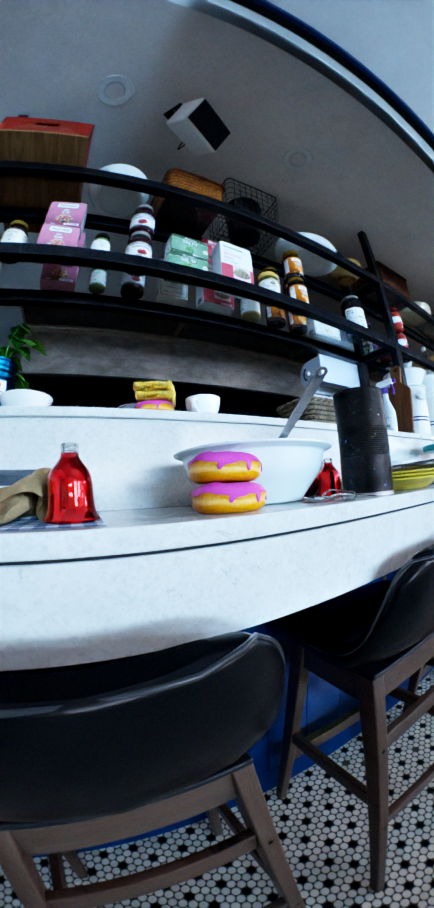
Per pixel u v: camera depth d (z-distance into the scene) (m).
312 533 0.367
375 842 0.278
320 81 0.528
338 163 0.917
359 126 0.706
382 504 0.440
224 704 0.183
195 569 0.289
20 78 0.340
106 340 2.272
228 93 0.598
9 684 0.127
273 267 1.155
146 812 0.195
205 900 0.238
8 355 0.706
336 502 0.422
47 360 2.023
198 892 0.260
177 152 0.859
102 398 3.210
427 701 0.448
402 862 0.266
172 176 0.790
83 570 0.238
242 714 0.195
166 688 0.161
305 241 1.056
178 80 0.525
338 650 0.440
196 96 0.602
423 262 1.540
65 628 0.222
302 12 0.393
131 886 0.129
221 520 0.305
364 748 0.383
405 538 0.474
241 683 0.197
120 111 0.614
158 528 0.273
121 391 3.302
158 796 0.157
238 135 0.796
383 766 0.348
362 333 1.148
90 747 0.125
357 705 0.727
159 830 0.433
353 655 0.410
